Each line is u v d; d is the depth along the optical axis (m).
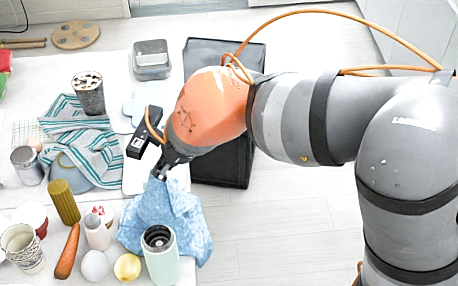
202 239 1.285
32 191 1.393
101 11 3.375
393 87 0.662
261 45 2.510
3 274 1.228
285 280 2.130
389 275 0.656
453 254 0.616
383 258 0.646
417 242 0.583
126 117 1.576
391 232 0.587
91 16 3.396
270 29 3.302
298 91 0.701
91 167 1.380
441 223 0.567
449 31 2.133
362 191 0.583
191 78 0.841
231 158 2.302
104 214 1.285
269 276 2.144
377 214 0.582
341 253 2.209
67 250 1.231
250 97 0.766
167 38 3.262
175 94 1.641
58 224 1.320
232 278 2.142
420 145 0.528
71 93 1.653
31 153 1.353
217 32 3.293
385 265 0.647
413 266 0.621
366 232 0.651
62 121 1.547
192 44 2.527
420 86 0.596
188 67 2.409
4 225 1.305
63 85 1.682
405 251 0.603
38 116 1.580
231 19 3.386
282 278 2.137
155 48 1.779
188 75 2.371
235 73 0.832
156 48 1.779
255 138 0.758
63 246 1.276
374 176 0.558
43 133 1.530
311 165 0.730
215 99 0.814
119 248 1.269
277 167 2.536
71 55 1.787
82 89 1.447
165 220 1.189
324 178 2.484
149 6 3.506
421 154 0.526
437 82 0.597
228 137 0.878
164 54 1.720
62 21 3.404
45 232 1.290
